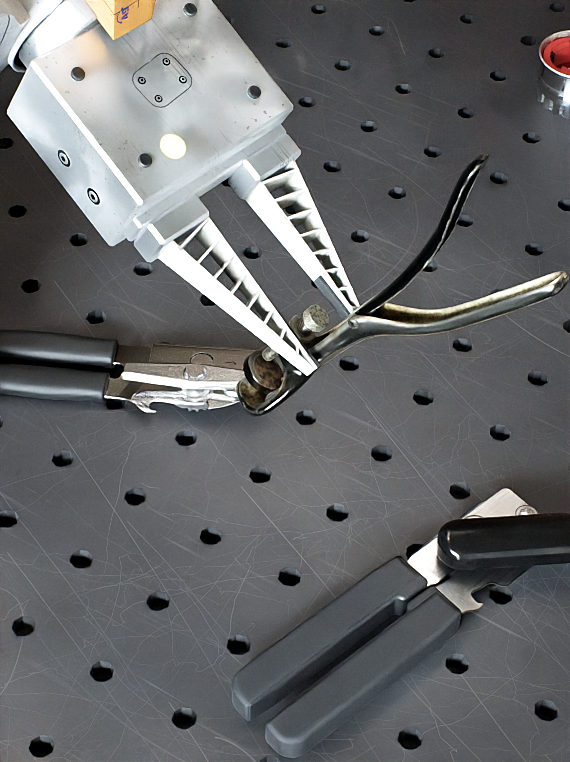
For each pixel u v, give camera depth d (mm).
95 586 849
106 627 831
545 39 1120
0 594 844
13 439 917
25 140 1098
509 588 851
